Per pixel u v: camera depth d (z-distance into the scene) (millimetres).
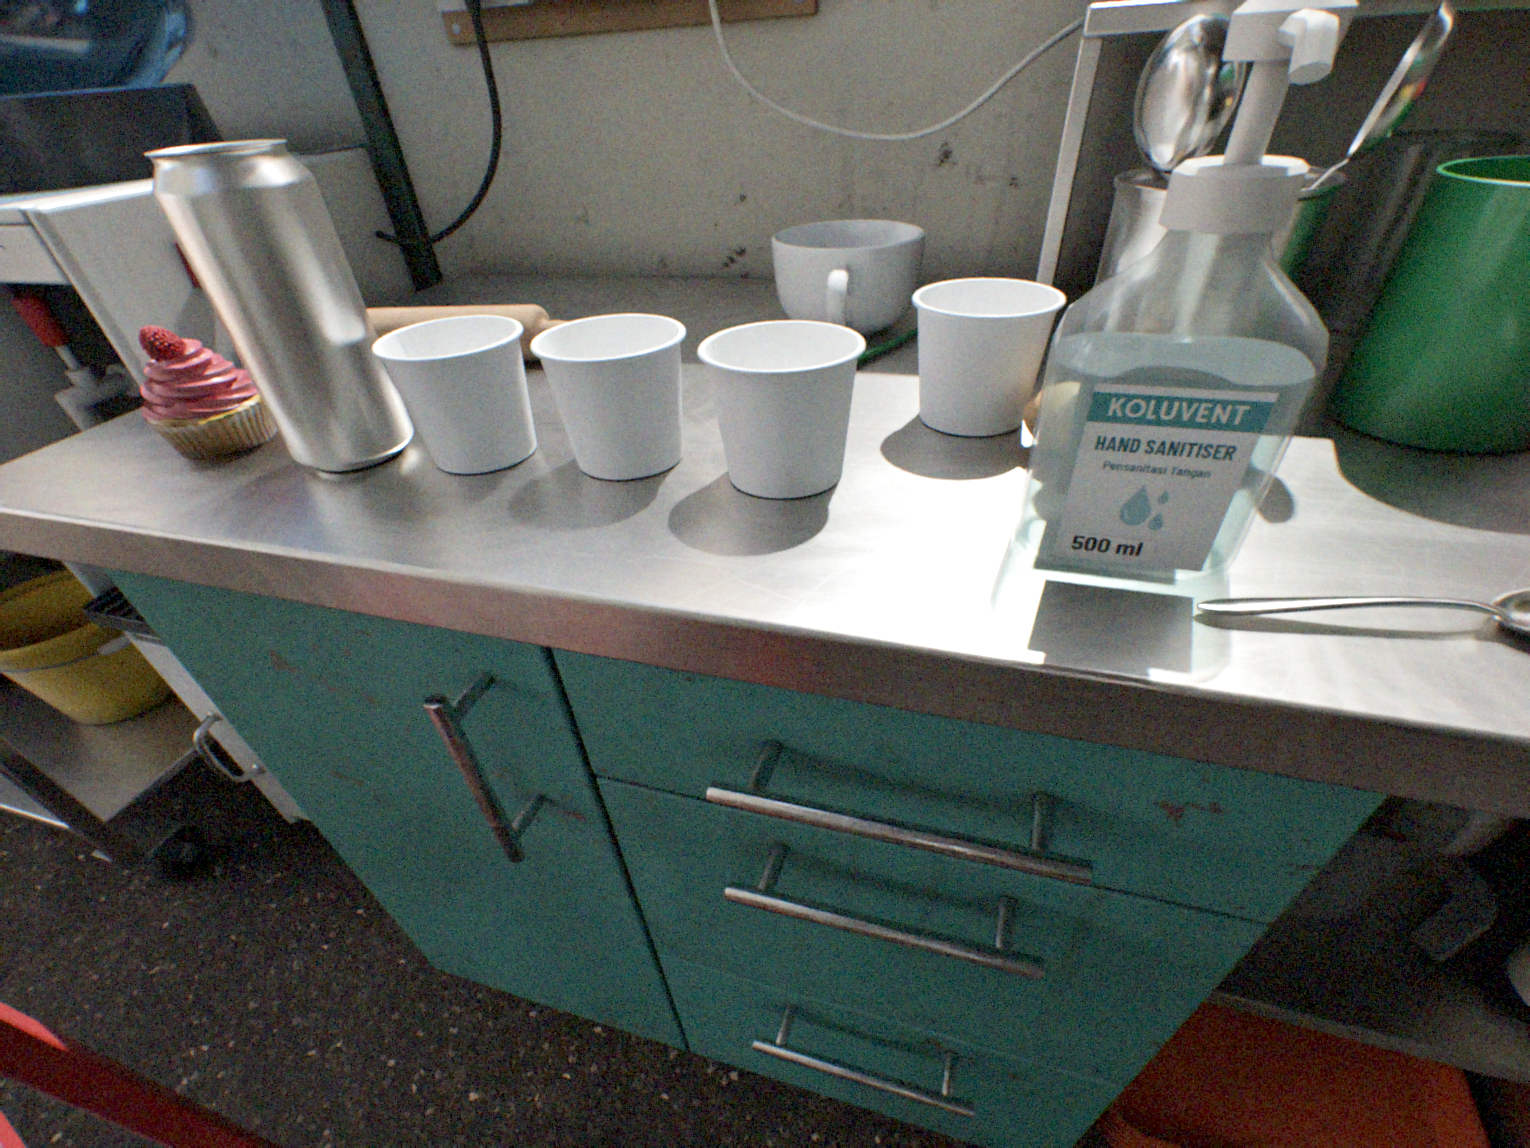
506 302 697
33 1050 444
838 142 627
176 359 423
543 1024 945
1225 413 246
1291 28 183
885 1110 747
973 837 332
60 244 522
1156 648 267
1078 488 279
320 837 1197
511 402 394
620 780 469
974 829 387
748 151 653
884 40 572
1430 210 338
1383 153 530
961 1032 563
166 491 417
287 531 372
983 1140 717
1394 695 242
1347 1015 508
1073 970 452
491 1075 901
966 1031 559
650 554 335
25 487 432
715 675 320
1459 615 272
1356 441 383
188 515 392
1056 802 353
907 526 341
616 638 323
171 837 1103
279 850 1181
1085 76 415
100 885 1148
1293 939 551
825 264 502
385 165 754
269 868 1155
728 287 691
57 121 567
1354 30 495
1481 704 237
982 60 563
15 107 553
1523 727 229
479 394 379
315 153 710
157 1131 534
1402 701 240
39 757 1087
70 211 523
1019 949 455
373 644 445
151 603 497
